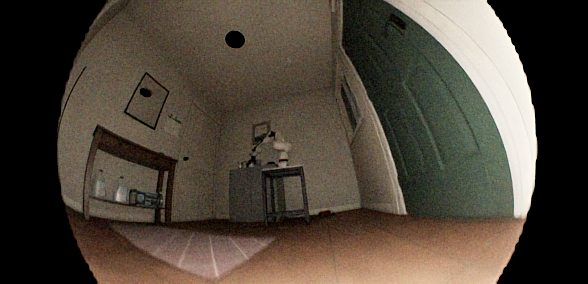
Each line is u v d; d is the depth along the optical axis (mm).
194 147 2151
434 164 532
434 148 525
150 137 1344
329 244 608
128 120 1025
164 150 1553
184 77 1988
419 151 654
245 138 2790
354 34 1089
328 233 830
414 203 716
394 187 947
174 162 1410
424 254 265
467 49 201
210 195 2327
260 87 2670
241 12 1322
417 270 211
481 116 242
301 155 2437
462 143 352
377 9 612
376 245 463
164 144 1563
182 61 1738
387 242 459
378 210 1289
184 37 1393
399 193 887
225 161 2694
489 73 152
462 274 104
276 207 1803
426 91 507
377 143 1154
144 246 388
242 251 573
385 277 239
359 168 1894
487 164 232
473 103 266
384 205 1136
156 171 1377
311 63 2270
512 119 104
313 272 353
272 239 803
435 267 185
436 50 359
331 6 1202
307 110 2743
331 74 2537
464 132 337
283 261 462
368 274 278
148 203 996
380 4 559
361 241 557
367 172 1573
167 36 1262
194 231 1008
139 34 939
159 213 1217
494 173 199
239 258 480
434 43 352
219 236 877
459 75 294
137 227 694
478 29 119
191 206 1834
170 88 1694
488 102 195
